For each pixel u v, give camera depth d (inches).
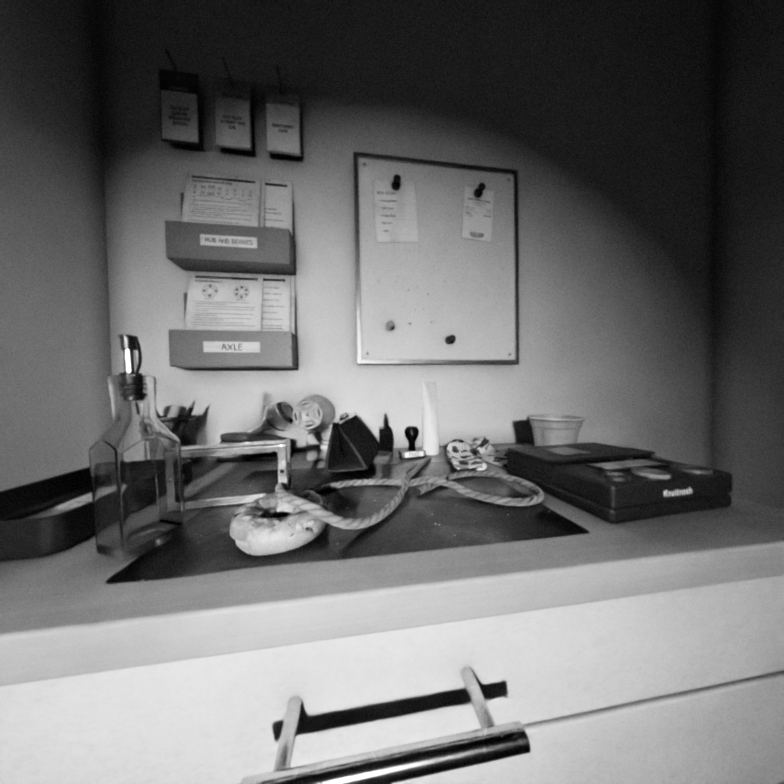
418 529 9.19
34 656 5.37
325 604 6.17
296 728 6.14
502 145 24.73
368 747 6.99
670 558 7.53
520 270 25.22
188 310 20.44
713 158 28.09
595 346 26.52
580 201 25.98
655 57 26.86
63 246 17.29
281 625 6.04
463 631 7.30
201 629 5.80
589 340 26.41
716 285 28.25
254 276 21.66
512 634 7.51
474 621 7.34
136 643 5.62
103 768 6.11
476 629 7.36
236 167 21.54
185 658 5.77
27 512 10.83
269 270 21.28
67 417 17.33
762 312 25.12
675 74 27.23
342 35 22.51
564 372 26.09
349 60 22.63
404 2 23.20
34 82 15.86
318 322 22.68
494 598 6.77
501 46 24.53
